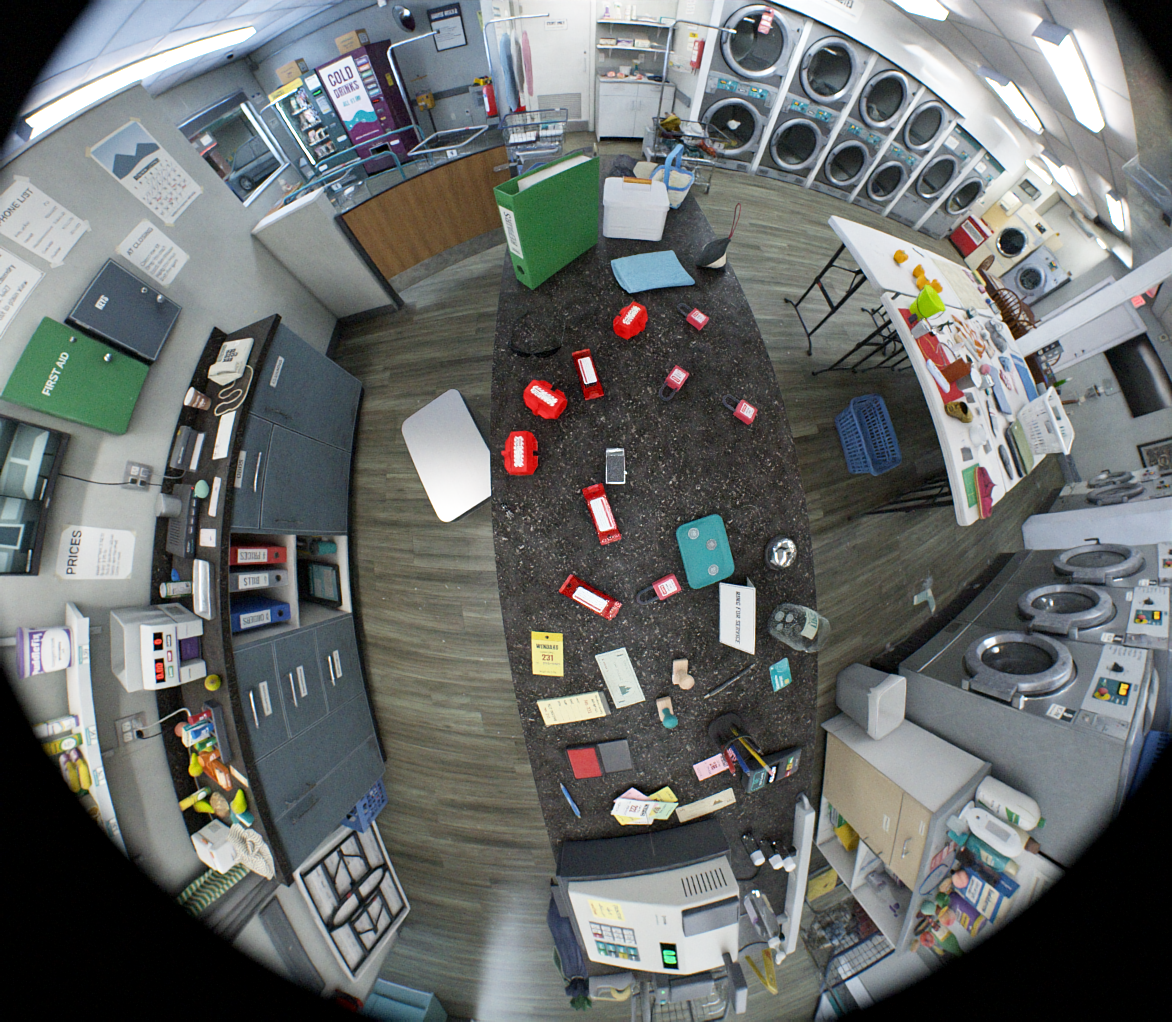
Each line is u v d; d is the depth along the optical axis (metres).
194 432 0.573
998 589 0.856
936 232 3.055
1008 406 0.825
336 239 1.160
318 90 1.421
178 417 0.534
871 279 1.110
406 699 0.989
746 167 2.806
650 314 0.795
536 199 0.573
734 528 0.605
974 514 0.648
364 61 1.386
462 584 1.303
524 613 0.528
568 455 0.655
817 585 1.319
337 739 0.573
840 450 1.624
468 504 0.857
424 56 1.902
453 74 2.279
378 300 1.738
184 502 0.451
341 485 1.282
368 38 1.298
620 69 2.218
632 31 1.810
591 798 0.337
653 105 2.495
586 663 0.491
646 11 1.567
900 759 0.450
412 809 0.634
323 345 1.623
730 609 0.510
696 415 0.697
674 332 0.777
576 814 0.308
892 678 0.779
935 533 1.381
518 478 0.633
